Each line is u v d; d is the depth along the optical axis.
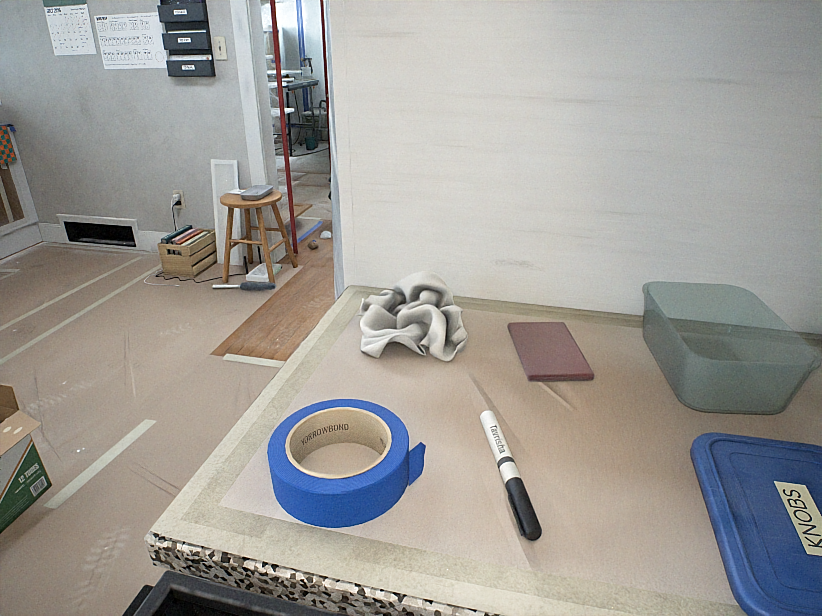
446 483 0.420
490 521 0.387
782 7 0.501
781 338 0.622
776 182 0.574
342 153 0.677
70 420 1.889
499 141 0.625
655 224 0.626
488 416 0.474
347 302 0.705
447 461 0.443
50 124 3.179
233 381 2.123
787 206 0.582
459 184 0.659
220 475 0.425
